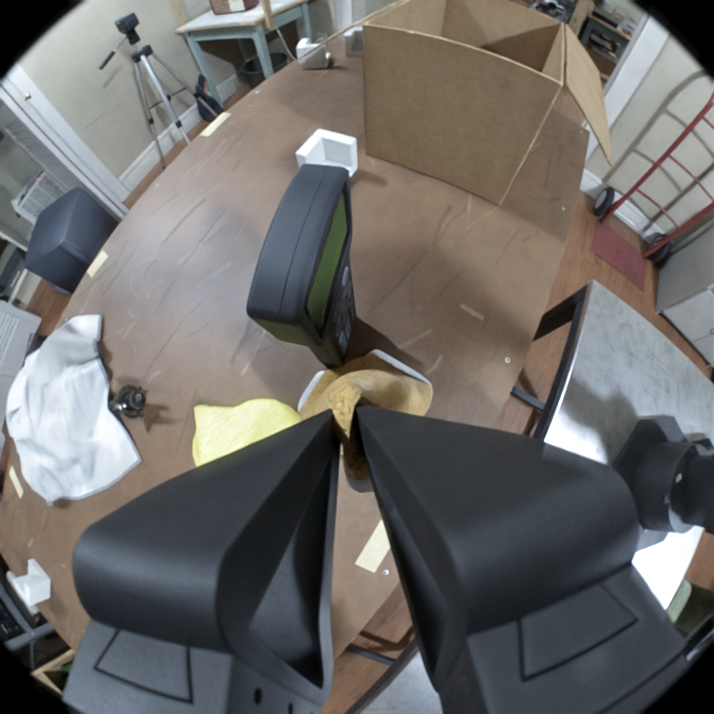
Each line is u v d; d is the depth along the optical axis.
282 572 0.053
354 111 0.430
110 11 0.511
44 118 0.672
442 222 0.377
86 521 0.311
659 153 0.835
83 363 0.337
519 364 0.338
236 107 0.450
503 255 0.366
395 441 0.051
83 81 0.726
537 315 0.349
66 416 0.295
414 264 0.366
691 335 1.085
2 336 1.067
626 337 0.360
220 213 0.394
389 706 0.266
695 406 0.331
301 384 0.342
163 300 0.370
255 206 0.393
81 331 0.347
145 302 0.371
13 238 1.076
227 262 0.376
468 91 0.240
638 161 0.969
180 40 1.001
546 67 0.301
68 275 1.030
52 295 1.372
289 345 0.351
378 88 0.282
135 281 0.379
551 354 1.201
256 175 0.406
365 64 0.253
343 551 0.304
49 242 0.854
